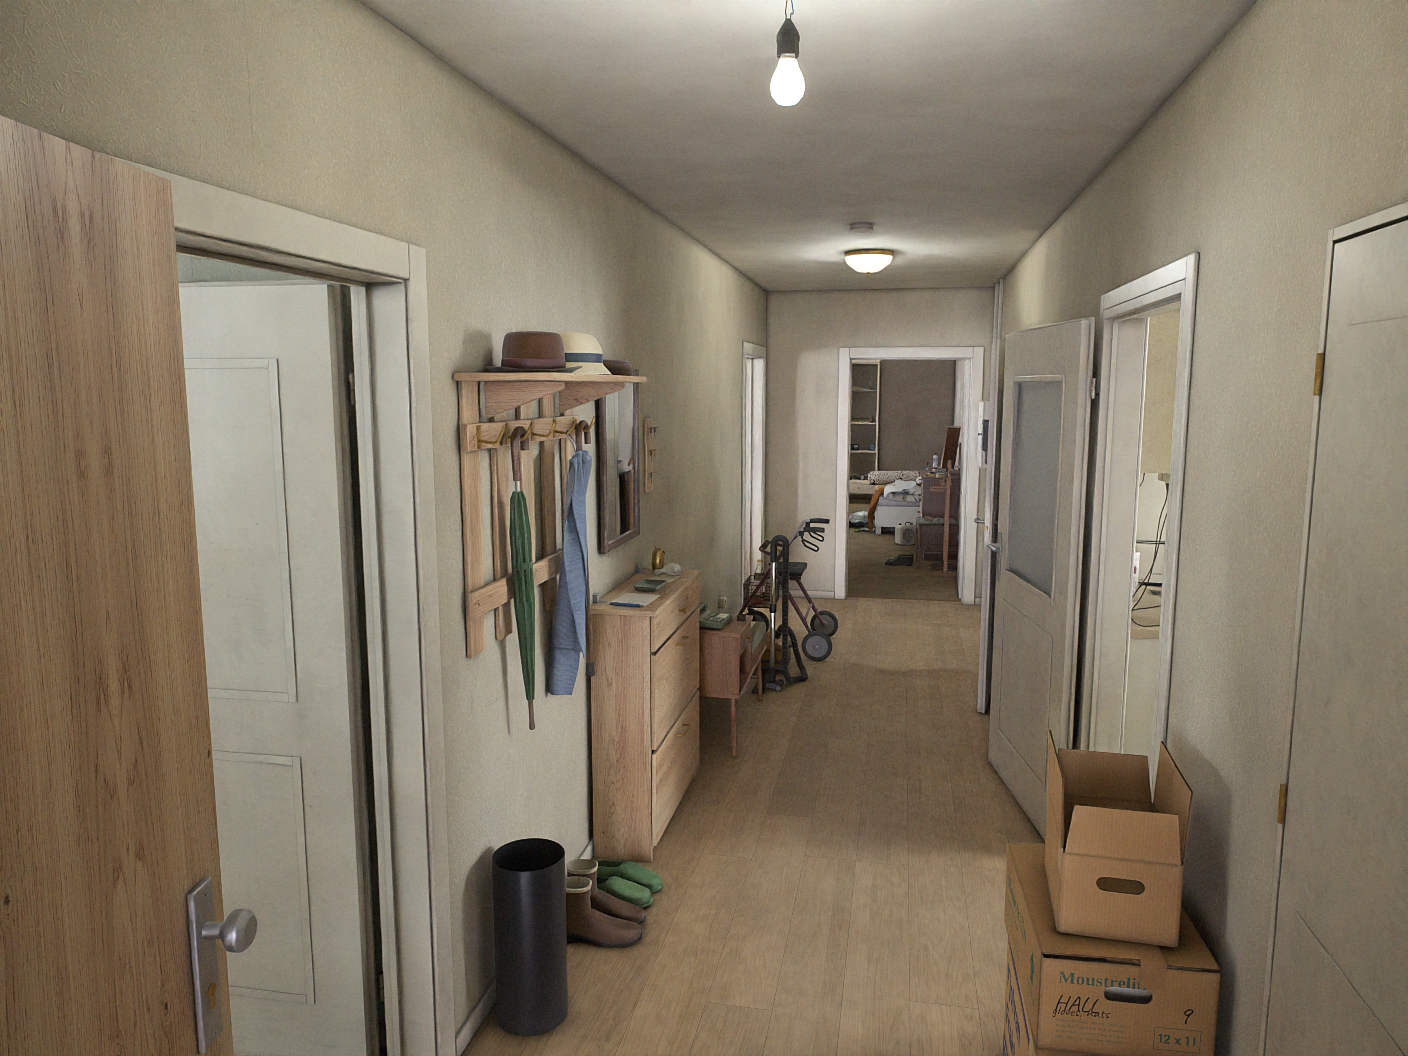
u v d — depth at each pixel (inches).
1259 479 75.35
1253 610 75.85
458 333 98.06
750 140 123.22
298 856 95.99
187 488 48.82
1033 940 83.03
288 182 70.52
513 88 101.86
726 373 247.16
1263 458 74.64
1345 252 60.77
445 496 96.23
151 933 45.72
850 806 162.99
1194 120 95.24
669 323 185.85
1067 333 140.67
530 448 116.04
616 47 89.58
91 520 41.26
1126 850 79.54
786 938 123.90
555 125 116.21
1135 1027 79.03
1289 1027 65.66
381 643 91.87
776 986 113.96
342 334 89.16
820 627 272.28
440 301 94.08
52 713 38.83
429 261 91.69
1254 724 74.97
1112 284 130.95
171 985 47.42
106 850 42.31
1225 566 82.62
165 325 46.83
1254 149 78.44
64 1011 39.58
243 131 65.61
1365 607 56.64
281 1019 99.09
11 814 36.56
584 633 123.34
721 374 240.41
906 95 104.24
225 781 96.48
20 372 37.01
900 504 458.08
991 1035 105.35
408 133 87.20
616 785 143.15
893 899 133.36
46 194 38.45
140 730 44.82
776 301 314.49
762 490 315.91
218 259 68.69
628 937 122.10
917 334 307.24
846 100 106.06
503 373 95.87
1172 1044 78.73
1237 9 80.53
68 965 39.82
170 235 47.25
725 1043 104.05
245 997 99.53
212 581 93.71
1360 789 56.64
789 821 157.34
